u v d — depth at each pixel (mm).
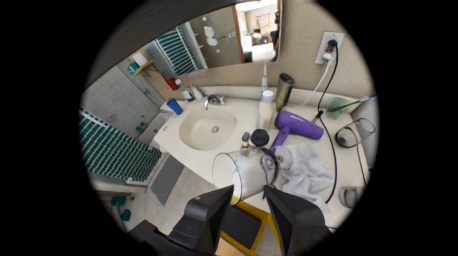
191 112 659
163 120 1871
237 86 517
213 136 626
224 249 177
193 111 663
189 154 417
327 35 169
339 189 175
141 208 958
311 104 384
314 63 259
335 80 257
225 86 557
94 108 790
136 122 1432
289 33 225
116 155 784
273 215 64
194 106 674
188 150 433
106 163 672
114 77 948
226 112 567
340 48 175
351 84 227
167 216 856
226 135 595
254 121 435
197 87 680
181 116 642
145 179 1121
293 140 324
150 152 1196
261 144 254
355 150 212
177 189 1073
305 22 177
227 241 195
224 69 471
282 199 55
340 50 179
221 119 670
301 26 191
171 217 843
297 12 165
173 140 508
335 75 244
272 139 354
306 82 333
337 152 238
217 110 609
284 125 320
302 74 316
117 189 758
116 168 778
